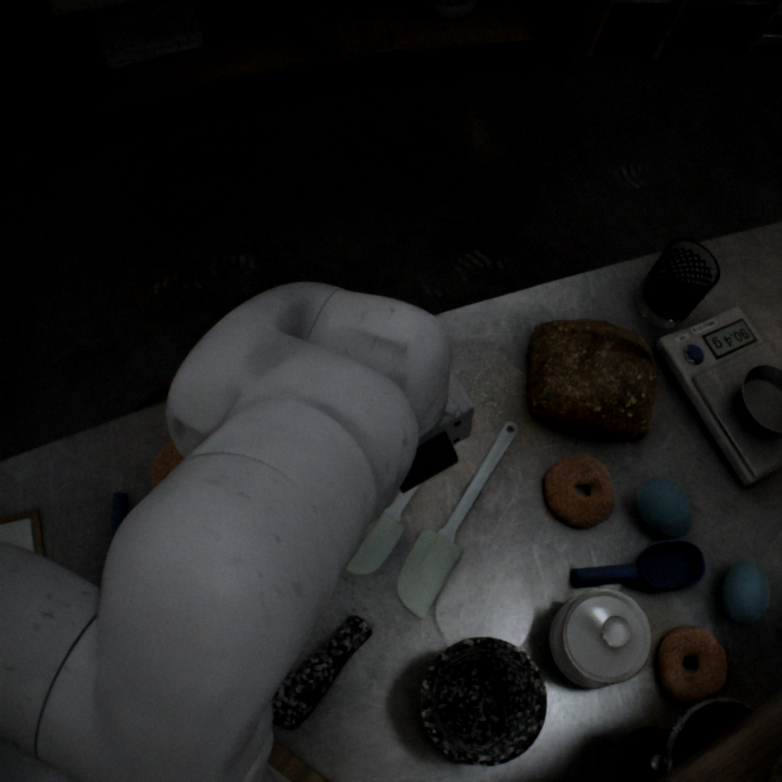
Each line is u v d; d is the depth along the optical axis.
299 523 0.247
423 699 0.656
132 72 1.715
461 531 0.817
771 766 0.554
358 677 0.717
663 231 2.381
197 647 0.209
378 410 0.331
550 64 2.544
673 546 0.878
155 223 1.776
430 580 0.775
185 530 0.213
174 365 1.656
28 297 1.573
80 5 1.339
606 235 2.287
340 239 1.953
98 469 0.699
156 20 1.727
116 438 0.718
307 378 0.318
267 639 0.222
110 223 1.728
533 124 2.382
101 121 1.830
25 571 0.253
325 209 1.974
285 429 0.278
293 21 1.977
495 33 2.239
